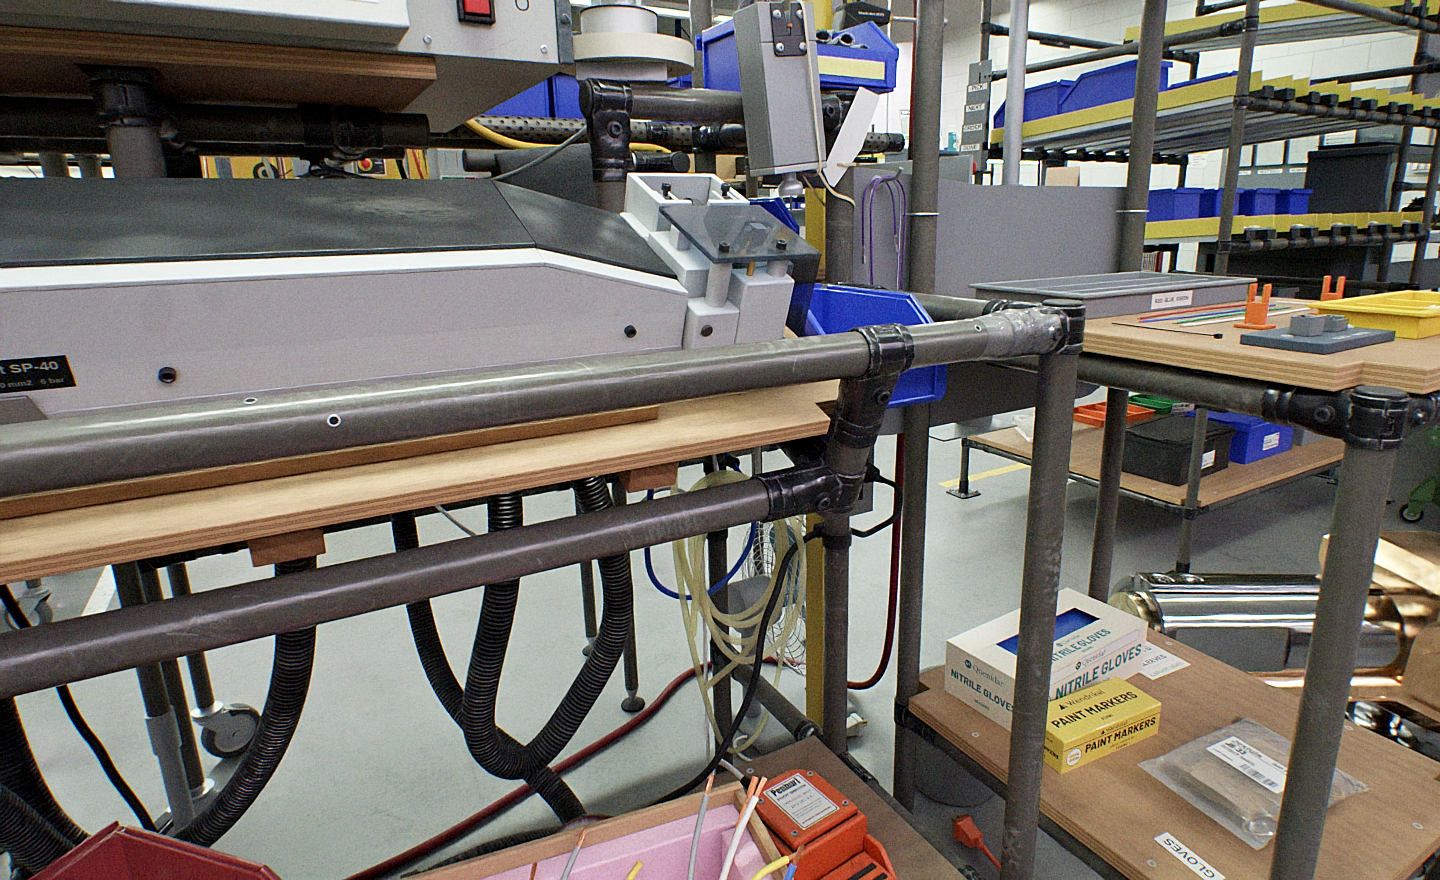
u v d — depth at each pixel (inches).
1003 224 37.28
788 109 26.22
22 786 27.06
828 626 35.09
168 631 13.92
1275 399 21.98
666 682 68.92
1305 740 22.62
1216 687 38.76
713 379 16.73
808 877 27.22
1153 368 25.30
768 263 19.40
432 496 15.64
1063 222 39.37
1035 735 25.63
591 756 59.52
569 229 18.73
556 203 20.17
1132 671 39.70
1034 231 38.44
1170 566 89.50
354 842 51.50
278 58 19.58
